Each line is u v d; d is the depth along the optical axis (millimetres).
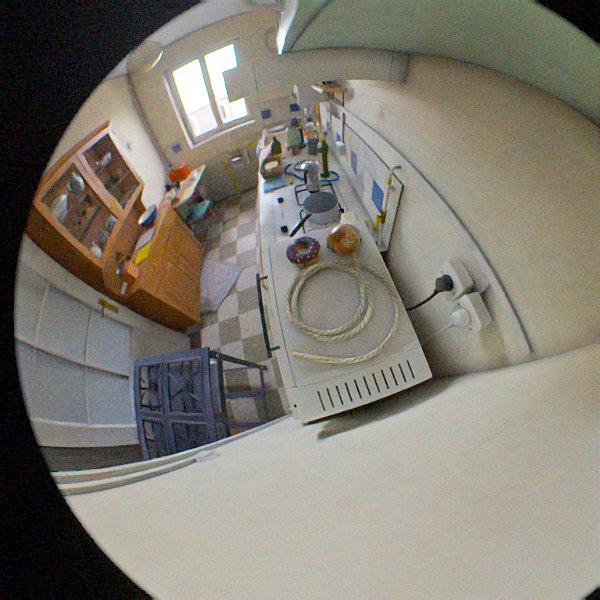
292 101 1338
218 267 1763
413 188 520
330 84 628
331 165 1144
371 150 648
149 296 870
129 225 760
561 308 222
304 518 101
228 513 98
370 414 539
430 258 583
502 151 212
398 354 467
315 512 110
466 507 73
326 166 999
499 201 274
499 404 212
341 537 75
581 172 110
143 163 730
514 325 326
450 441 181
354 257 525
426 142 370
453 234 440
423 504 93
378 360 458
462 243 421
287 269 524
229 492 147
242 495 143
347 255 551
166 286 1062
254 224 2012
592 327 168
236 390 1401
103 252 423
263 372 1481
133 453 420
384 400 740
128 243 780
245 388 1417
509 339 360
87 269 322
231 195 2209
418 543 57
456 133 276
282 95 1214
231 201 2169
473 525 56
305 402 413
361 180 884
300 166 1133
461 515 68
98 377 364
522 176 205
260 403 1391
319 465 229
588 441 56
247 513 104
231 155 1593
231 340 1542
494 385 304
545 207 194
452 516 70
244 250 1875
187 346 1414
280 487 167
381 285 525
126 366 635
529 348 299
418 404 442
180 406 733
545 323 261
